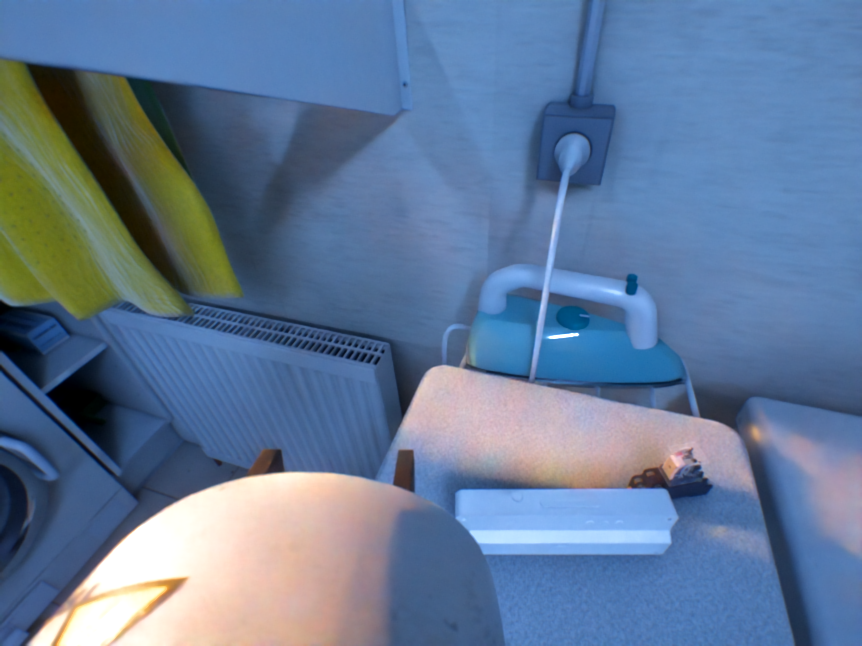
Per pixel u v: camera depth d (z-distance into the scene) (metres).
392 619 0.055
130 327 0.942
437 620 0.058
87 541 1.198
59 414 1.075
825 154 0.451
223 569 0.058
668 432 0.473
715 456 0.449
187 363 0.982
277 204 0.722
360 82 0.444
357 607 0.055
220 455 1.280
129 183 0.378
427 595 0.061
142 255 0.352
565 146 0.457
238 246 0.818
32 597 1.077
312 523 0.066
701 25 0.415
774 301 0.568
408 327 0.818
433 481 0.438
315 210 0.706
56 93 0.342
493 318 0.543
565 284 0.494
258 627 0.050
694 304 0.606
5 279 0.416
